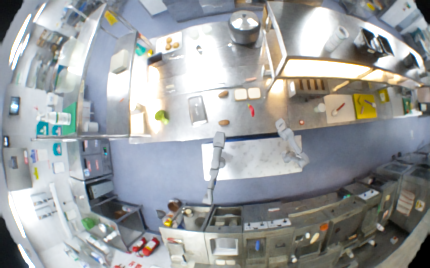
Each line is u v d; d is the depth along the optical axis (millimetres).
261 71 1408
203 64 1501
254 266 1248
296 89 1146
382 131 1836
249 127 1418
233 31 1234
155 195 2517
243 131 1425
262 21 1415
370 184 1566
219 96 1429
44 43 2832
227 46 1469
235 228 1513
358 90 1215
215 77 1443
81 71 659
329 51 605
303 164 865
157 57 1507
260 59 1414
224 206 2324
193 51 1524
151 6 2257
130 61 1212
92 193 1999
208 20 2455
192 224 2235
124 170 2639
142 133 1547
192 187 2412
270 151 1366
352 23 565
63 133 671
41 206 929
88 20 714
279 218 1566
